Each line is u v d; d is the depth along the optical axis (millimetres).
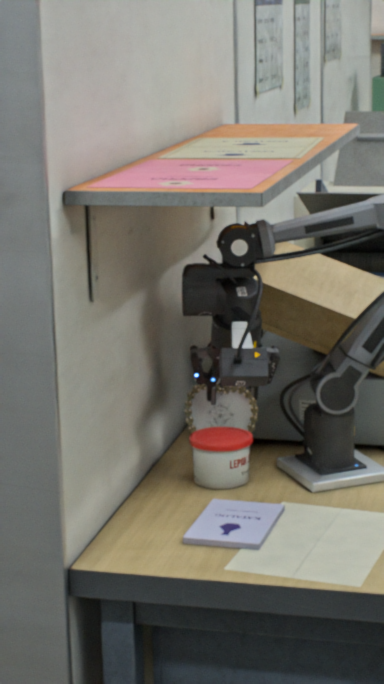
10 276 1666
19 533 1748
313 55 3511
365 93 4572
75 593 1768
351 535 1847
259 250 1977
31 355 1684
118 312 1945
